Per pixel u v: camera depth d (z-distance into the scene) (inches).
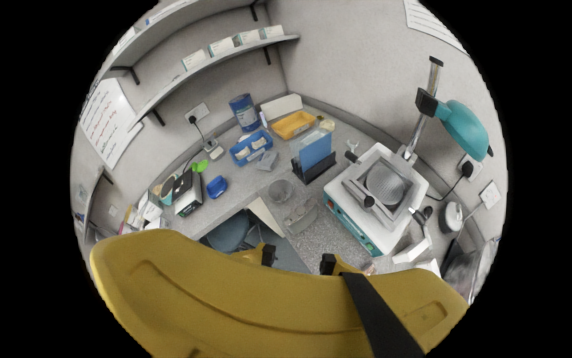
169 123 21.85
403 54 6.87
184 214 18.49
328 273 3.57
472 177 5.24
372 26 6.71
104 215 13.37
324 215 15.31
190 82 19.33
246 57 22.41
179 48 11.93
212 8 7.09
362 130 21.68
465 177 6.59
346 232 13.59
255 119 27.73
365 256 11.54
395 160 11.28
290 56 23.30
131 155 17.73
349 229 12.63
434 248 8.58
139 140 17.95
